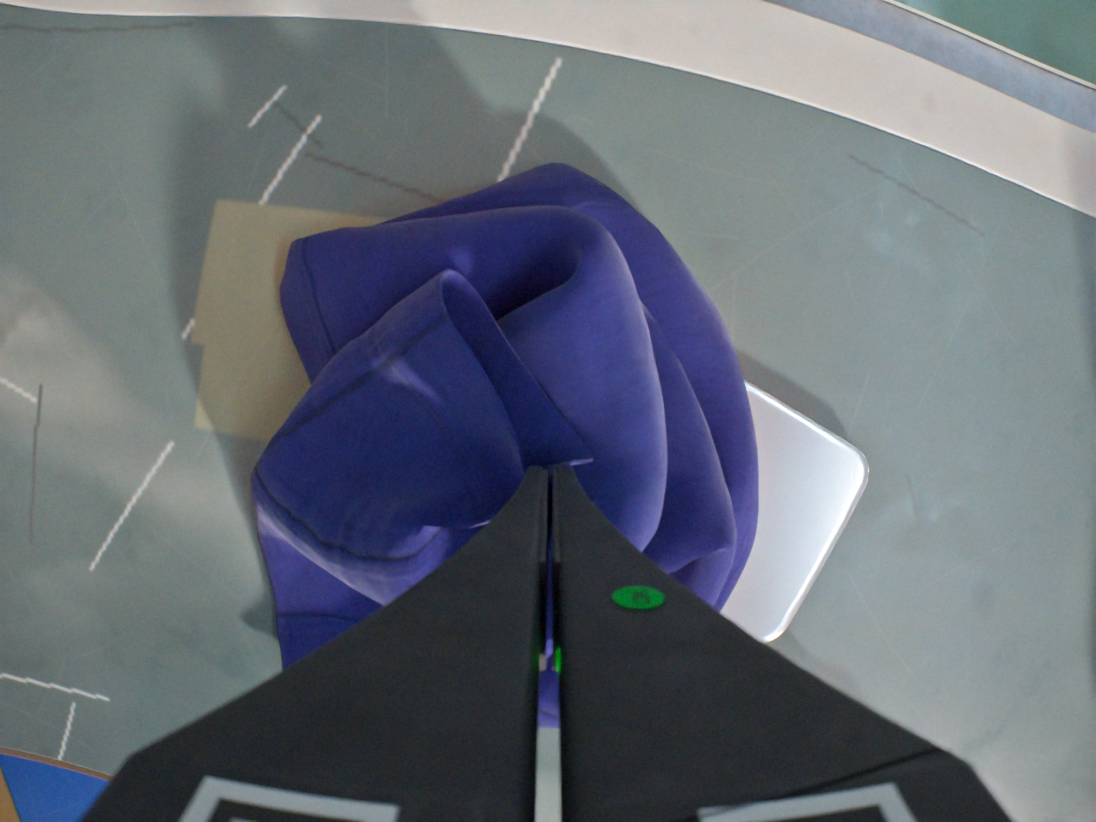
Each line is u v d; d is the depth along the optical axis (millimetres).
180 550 216
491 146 214
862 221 225
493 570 102
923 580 236
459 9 210
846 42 220
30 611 213
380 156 212
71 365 208
